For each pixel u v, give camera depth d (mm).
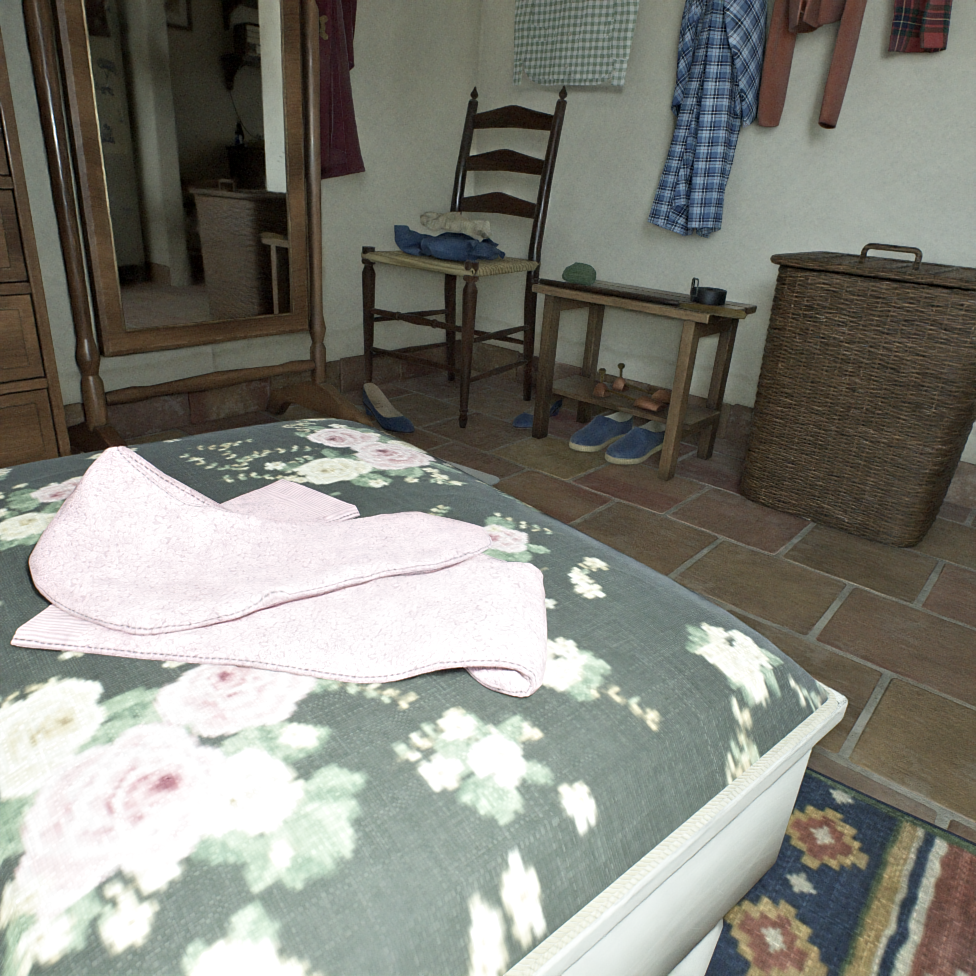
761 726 332
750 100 1787
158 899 207
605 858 263
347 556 354
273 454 516
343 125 1837
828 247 1840
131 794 237
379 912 214
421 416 2159
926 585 1396
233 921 204
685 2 1771
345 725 270
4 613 327
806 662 1133
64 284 1623
